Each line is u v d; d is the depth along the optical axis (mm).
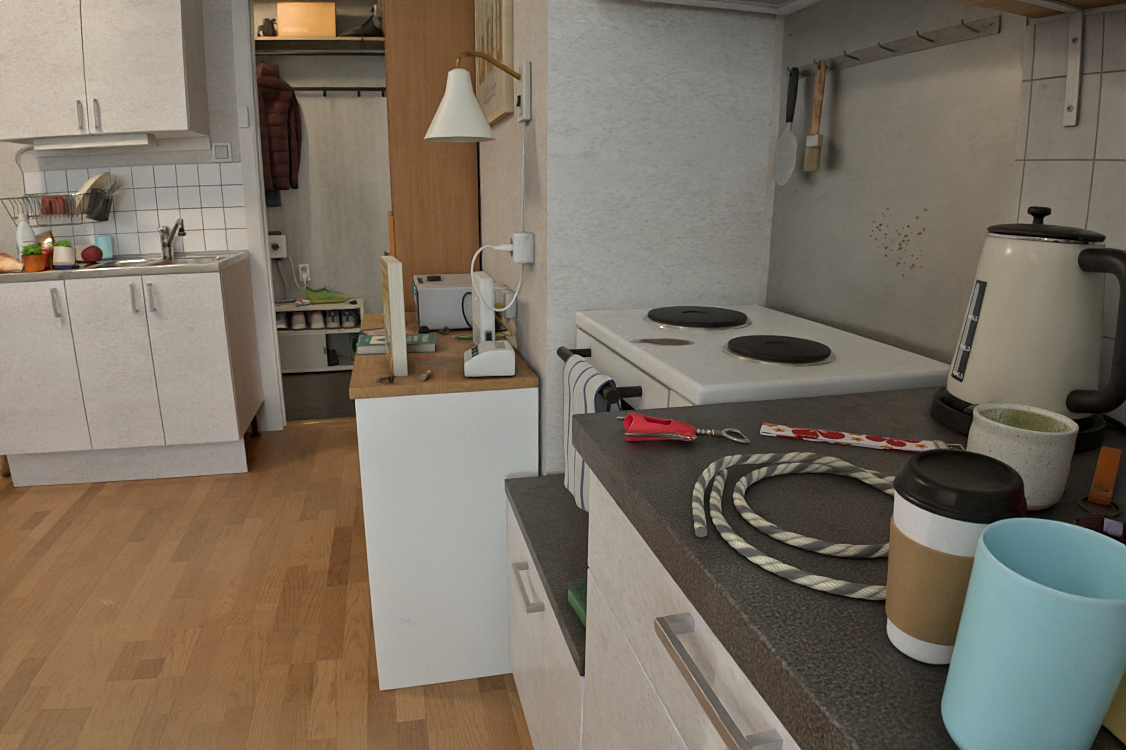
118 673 1556
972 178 869
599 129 1290
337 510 2458
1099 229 689
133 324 2483
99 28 2389
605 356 1153
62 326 2423
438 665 1562
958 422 681
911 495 324
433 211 2186
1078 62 683
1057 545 277
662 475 586
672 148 1331
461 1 2038
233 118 2900
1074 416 622
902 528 334
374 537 1443
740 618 391
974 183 867
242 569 2054
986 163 843
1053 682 230
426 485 1438
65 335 2434
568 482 1168
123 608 1823
